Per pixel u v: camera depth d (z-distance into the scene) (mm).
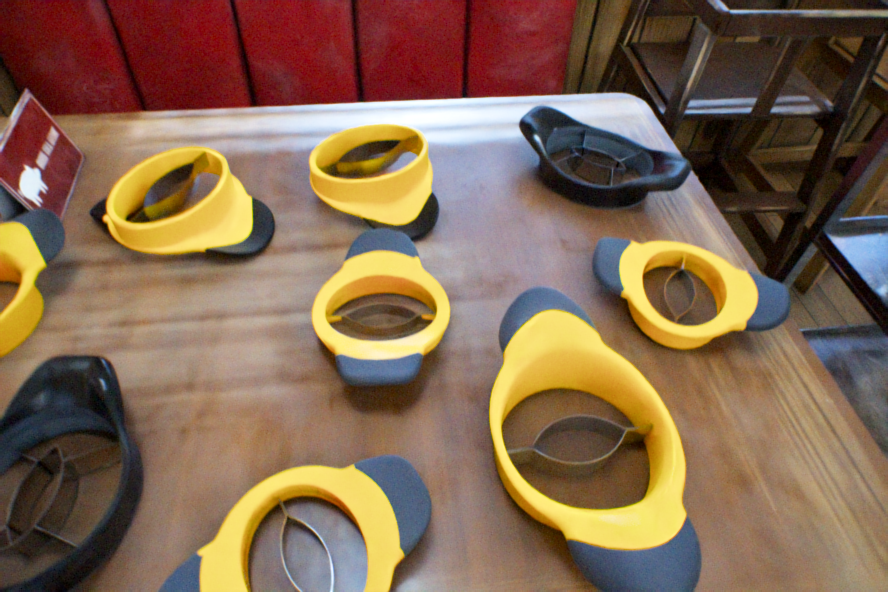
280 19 1087
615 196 615
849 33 1071
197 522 398
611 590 327
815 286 1600
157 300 530
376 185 578
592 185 613
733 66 1348
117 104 1161
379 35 1130
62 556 381
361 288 528
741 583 382
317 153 603
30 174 569
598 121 752
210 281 547
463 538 396
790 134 1849
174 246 543
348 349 459
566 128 681
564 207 634
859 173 884
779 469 436
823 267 1507
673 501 366
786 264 1058
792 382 489
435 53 1169
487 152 699
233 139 703
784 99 1254
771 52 1402
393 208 606
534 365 441
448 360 494
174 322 513
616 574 327
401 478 380
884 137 837
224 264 562
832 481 431
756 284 514
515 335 444
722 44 1423
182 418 451
